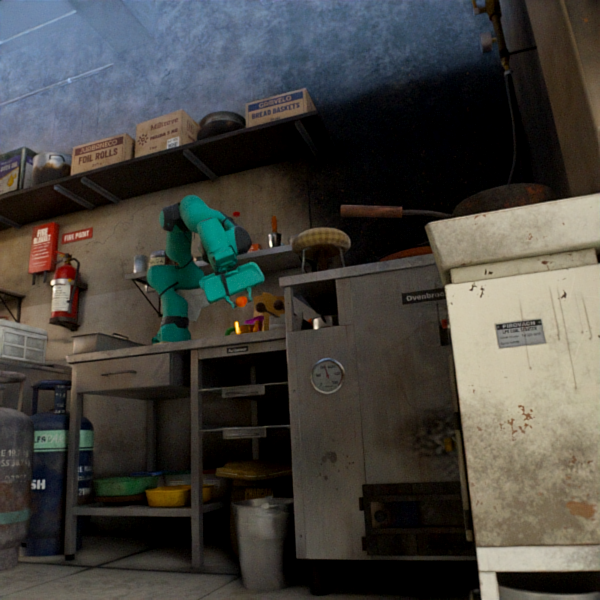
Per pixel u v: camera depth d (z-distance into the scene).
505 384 0.790
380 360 1.478
